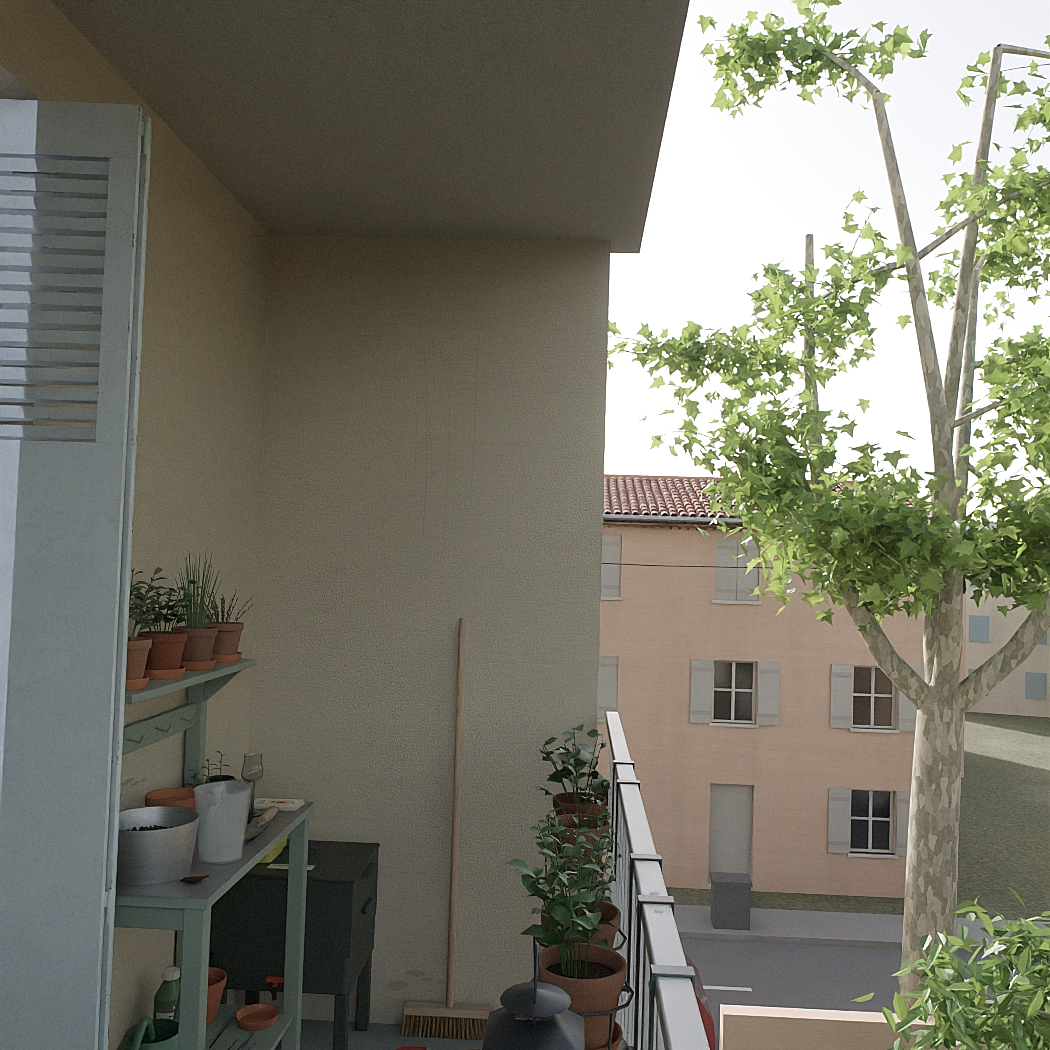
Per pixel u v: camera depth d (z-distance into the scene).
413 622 3.029
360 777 3.017
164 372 2.348
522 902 2.980
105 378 1.709
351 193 2.720
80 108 1.726
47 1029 1.664
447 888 2.991
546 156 2.432
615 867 1.995
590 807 2.155
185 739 2.541
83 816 1.680
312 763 3.025
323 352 3.076
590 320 3.043
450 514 3.038
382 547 3.043
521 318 3.053
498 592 3.021
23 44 1.727
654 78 2.027
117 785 1.726
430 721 3.014
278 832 2.259
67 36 1.870
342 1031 2.644
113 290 1.716
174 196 2.375
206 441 2.624
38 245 1.725
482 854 2.991
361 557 3.045
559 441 3.032
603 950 1.350
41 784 1.680
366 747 3.020
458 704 2.952
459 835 2.996
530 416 3.039
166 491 2.379
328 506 3.056
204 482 2.618
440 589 3.030
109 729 1.686
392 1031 2.935
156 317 2.295
